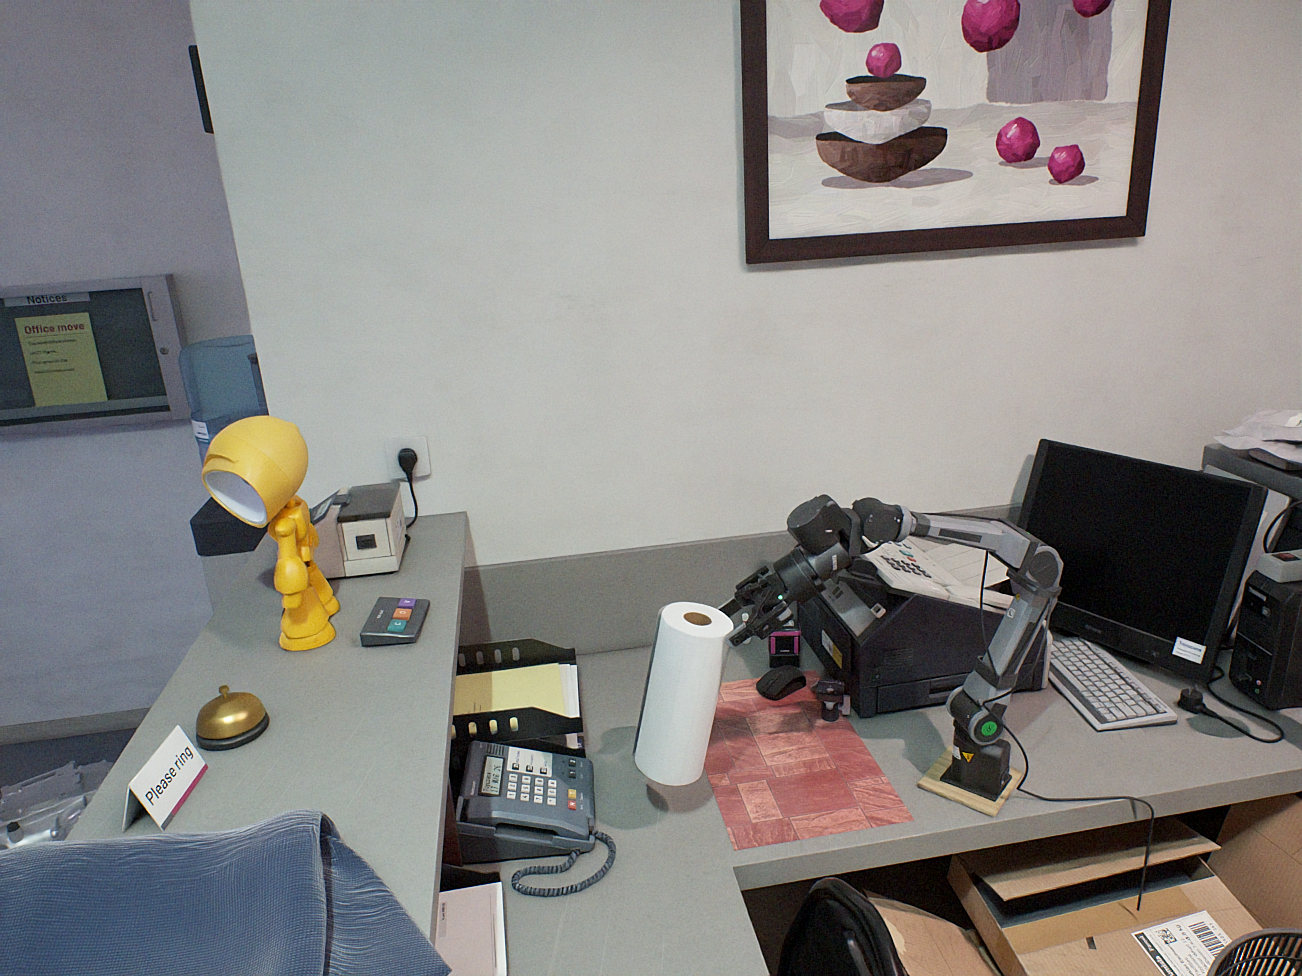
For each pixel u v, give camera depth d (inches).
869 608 66.77
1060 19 68.07
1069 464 75.72
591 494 74.53
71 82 99.25
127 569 117.27
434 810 37.98
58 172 101.78
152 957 30.13
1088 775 59.21
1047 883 59.12
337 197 64.28
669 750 53.19
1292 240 77.81
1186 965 56.39
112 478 113.35
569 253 68.16
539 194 66.48
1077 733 63.59
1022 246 73.92
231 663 51.07
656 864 53.79
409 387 69.34
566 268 68.48
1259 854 62.32
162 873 32.17
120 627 119.54
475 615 75.37
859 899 44.93
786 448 76.11
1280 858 60.86
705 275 70.38
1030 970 56.31
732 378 73.39
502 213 66.47
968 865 62.22
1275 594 62.61
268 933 30.19
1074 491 75.19
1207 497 67.04
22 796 94.31
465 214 66.07
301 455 50.79
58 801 92.52
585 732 67.15
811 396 75.01
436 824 37.13
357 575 61.95
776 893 89.18
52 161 101.34
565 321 69.72
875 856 54.87
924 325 74.68
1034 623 55.05
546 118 64.92
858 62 66.66
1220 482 66.42
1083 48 69.04
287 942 29.56
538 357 70.25
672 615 52.52
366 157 63.77
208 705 43.60
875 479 78.41
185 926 31.06
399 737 43.23
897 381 75.86
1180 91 71.99
